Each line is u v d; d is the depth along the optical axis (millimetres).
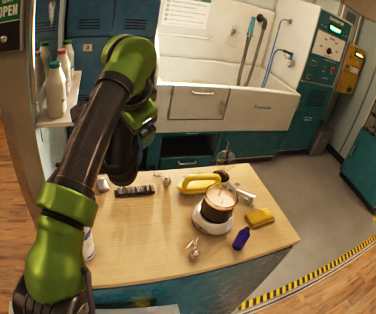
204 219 771
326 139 2956
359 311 1326
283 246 775
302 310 1381
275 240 790
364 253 1830
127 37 284
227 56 2615
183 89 1869
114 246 680
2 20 507
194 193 875
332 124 3166
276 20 2434
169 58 2400
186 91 1887
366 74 2478
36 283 174
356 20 2285
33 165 862
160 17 2145
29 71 665
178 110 1970
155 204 842
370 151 2294
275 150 2650
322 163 2977
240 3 2253
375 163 2229
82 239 213
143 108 395
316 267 1698
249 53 2664
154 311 653
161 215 808
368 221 2199
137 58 291
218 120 2152
